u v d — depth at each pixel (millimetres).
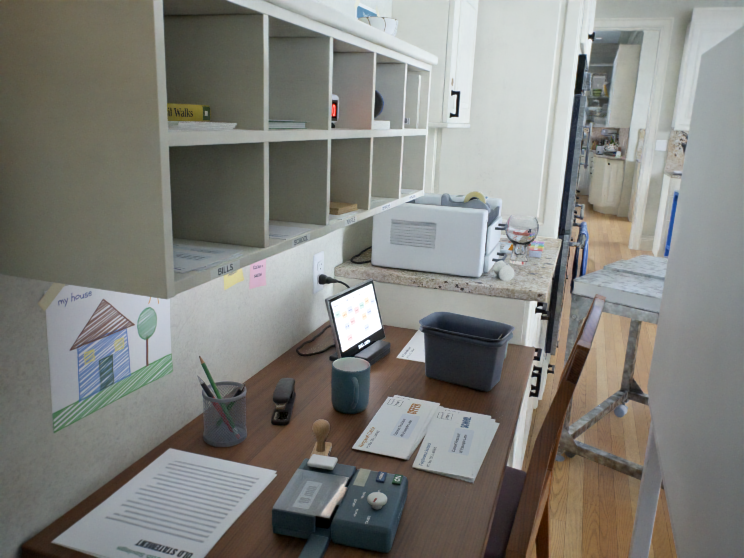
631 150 9677
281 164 1116
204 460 1110
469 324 1530
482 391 1447
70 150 694
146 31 629
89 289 951
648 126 6964
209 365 1301
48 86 684
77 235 718
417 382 1482
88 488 1001
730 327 671
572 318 2444
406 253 1876
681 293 1008
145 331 1089
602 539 2129
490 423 1287
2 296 808
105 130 672
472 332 1526
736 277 673
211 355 1304
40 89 689
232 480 1053
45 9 663
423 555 893
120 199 687
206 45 862
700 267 878
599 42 12333
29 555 879
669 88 6812
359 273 1882
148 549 879
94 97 668
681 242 1073
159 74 640
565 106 2492
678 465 857
